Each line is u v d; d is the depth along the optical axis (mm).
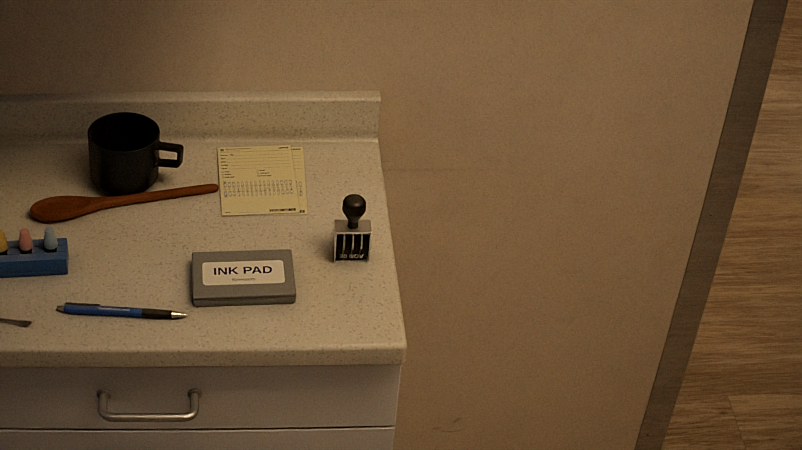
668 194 1822
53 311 1419
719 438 2412
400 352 1423
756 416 2460
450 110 1699
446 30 1622
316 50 1623
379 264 1514
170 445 1516
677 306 1960
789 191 3003
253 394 1473
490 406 2062
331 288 1479
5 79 1602
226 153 1647
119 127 1596
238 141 1671
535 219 1828
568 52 1658
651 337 1999
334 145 1678
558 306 1938
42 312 1416
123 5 1555
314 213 1575
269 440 1525
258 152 1653
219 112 1645
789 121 3223
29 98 1612
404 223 1811
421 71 1657
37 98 1613
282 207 1575
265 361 1414
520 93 1692
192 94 1639
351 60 1637
